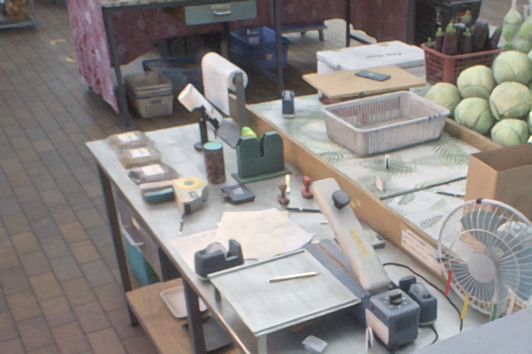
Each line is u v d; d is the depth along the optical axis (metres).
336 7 6.883
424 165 2.607
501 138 2.686
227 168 2.578
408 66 3.617
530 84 2.847
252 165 2.485
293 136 2.802
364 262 1.755
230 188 2.397
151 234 2.210
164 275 2.297
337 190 1.793
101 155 2.638
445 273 1.595
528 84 2.862
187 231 2.180
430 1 6.059
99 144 2.724
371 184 2.457
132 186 2.429
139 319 2.972
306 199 2.390
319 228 2.224
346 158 2.638
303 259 1.920
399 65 3.582
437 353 1.246
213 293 1.903
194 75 6.055
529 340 1.286
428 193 2.412
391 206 2.322
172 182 2.373
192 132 2.857
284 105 2.935
